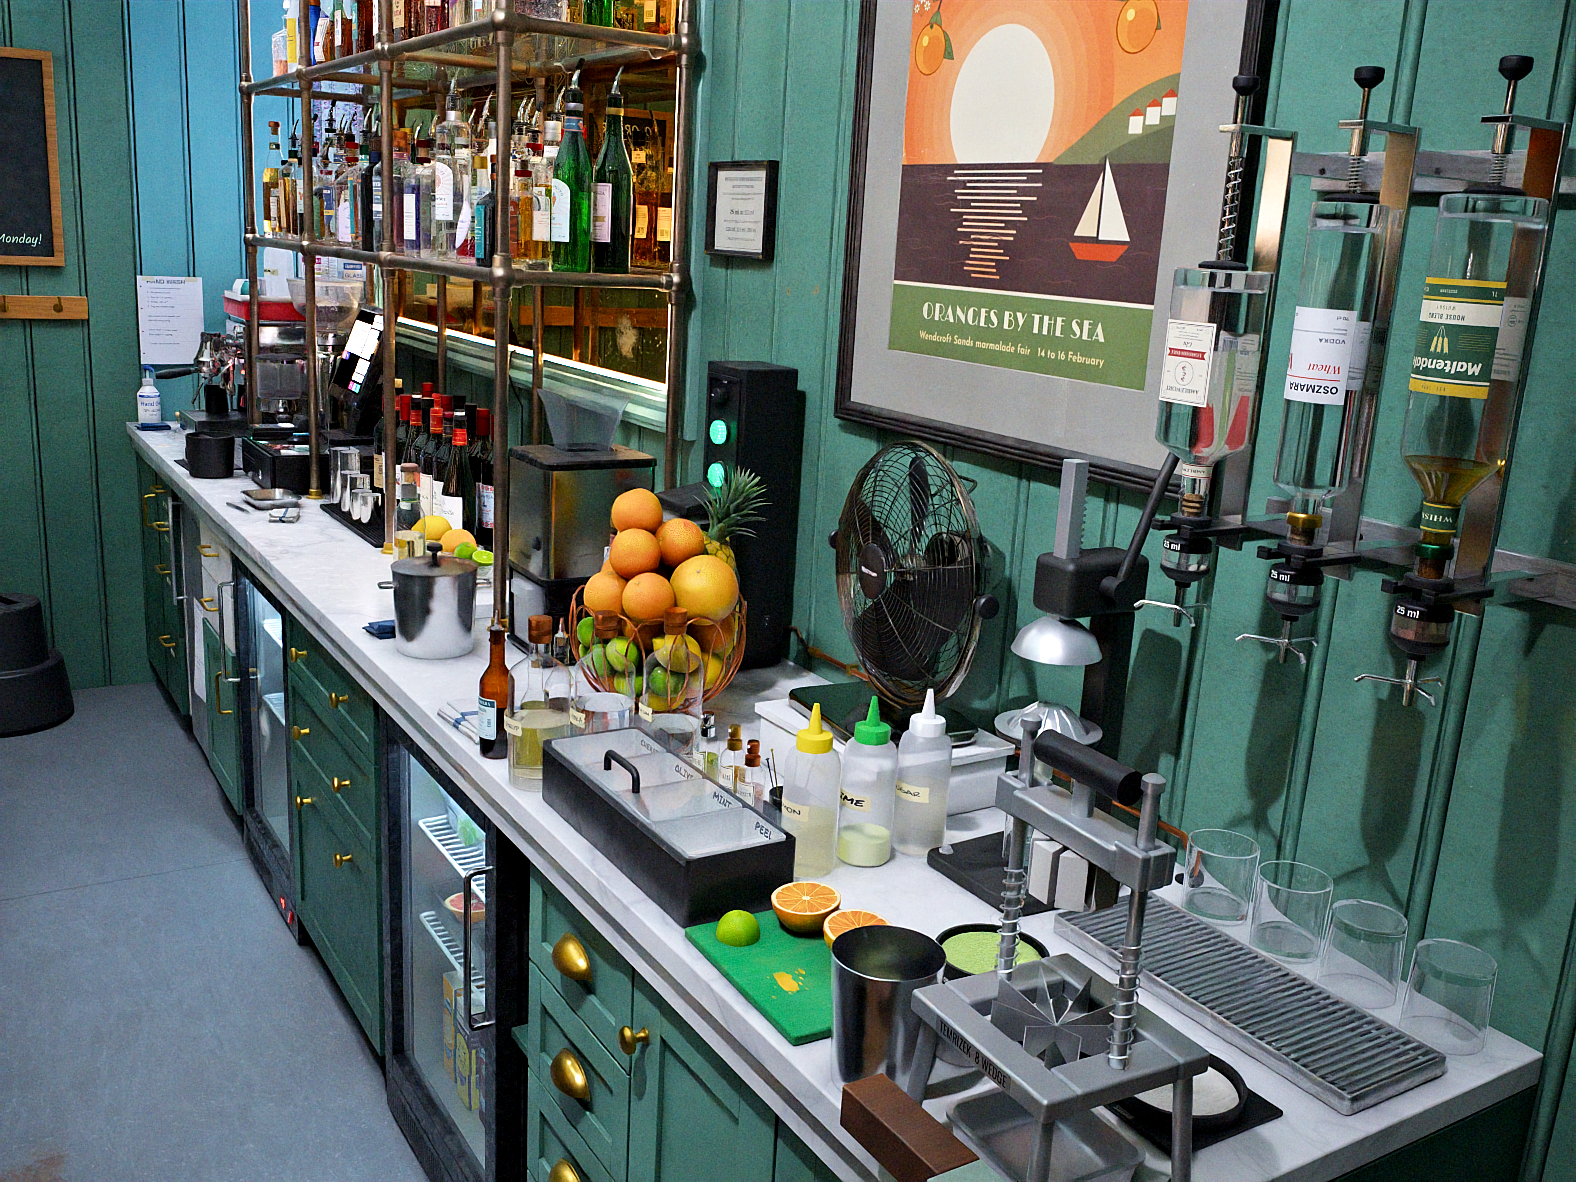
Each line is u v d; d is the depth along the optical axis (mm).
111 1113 2709
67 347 4753
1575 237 1321
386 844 2601
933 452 1877
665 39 2554
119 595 5029
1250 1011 1460
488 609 2745
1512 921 1433
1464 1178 1387
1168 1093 1290
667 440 2761
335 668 2828
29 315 4654
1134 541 1636
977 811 1947
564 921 1895
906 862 1774
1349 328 1285
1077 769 1098
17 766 4325
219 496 3745
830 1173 1348
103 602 5008
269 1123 2710
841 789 1752
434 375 4155
